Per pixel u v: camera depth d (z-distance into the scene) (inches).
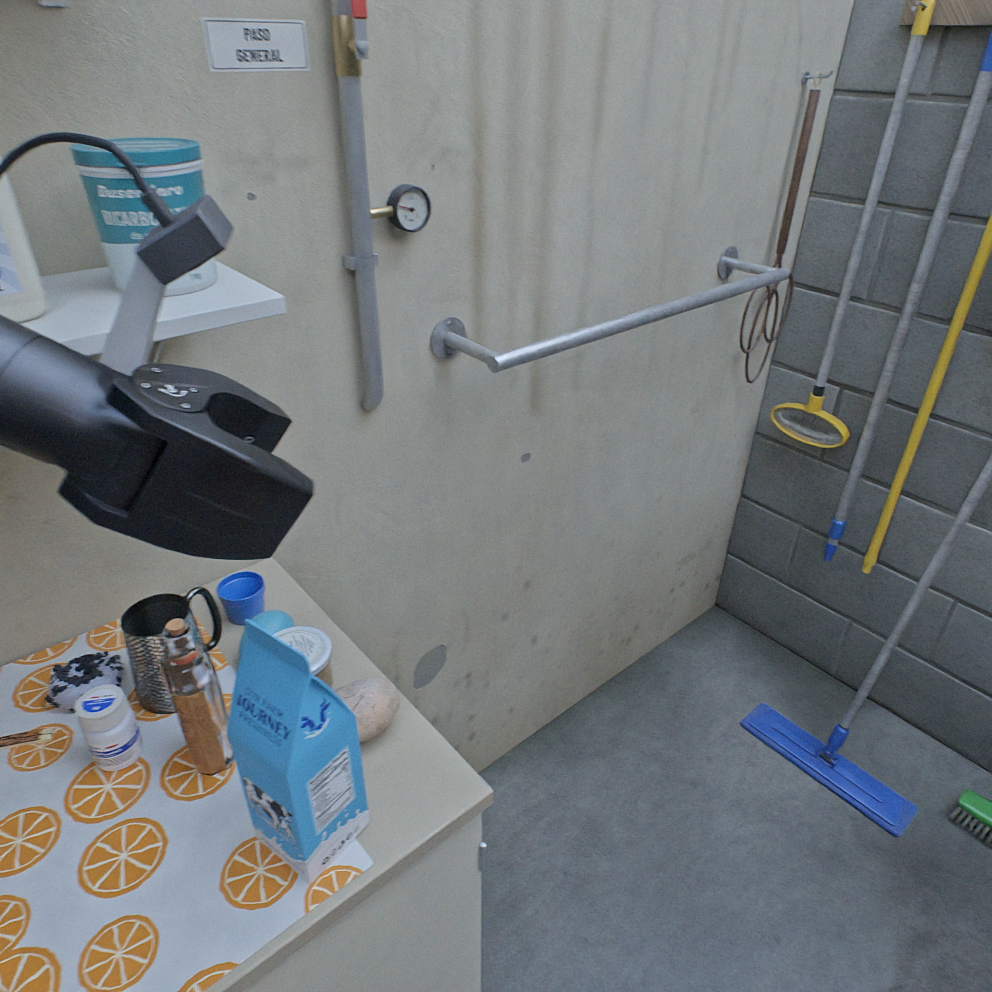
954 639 70.52
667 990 55.23
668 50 47.97
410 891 30.35
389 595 52.46
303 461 42.72
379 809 29.58
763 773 71.74
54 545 35.26
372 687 31.97
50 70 27.69
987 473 58.41
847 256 66.02
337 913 26.51
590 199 49.05
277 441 20.11
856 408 70.18
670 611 85.35
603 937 58.43
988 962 57.24
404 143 38.42
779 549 82.68
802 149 60.56
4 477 32.55
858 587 76.60
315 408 41.72
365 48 32.55
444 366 46.78
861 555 75.26
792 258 69.75
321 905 26.28
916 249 61.51
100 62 28.58
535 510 59.62
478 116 40.67
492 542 57.69
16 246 24.24
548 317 51.16
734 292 55.03
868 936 58.78
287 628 34.79
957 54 54.88
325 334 40.14
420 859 29.78
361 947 29.64
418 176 39.79
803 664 84.40
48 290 28.55
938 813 68.28
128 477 16.03
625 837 65.78
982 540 65.38
